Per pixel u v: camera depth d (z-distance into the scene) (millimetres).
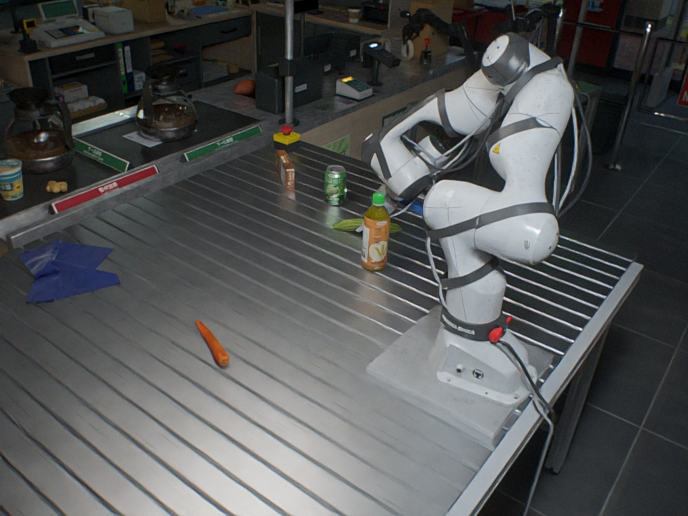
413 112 1470
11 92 2110
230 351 1381
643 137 5244
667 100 6162
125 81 4072
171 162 2286
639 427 2466
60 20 3748
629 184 4422
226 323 1458
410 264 1707
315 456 1143
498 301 1226
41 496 1055
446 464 1140
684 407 2567
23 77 3513
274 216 1909
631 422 2486
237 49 4890
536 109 1150
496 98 1349
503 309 1550
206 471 1103
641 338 2945
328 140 2847
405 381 1296
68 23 3763
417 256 1743
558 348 1432
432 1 3772
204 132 2551
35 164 2111
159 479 1084
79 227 1798
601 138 4756
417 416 1237
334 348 1400
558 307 1576
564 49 6898
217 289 1570
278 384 1296
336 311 1515
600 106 4636
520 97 1183
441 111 1420
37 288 1525
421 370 1327
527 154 1138
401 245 1789
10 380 1285
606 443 2388
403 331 1461
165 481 1081
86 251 1689
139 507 1034
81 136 2470
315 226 1861
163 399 1245
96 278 1581
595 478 2246
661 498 2180
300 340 1418
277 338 1420
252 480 1092
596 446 2374
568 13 6721
